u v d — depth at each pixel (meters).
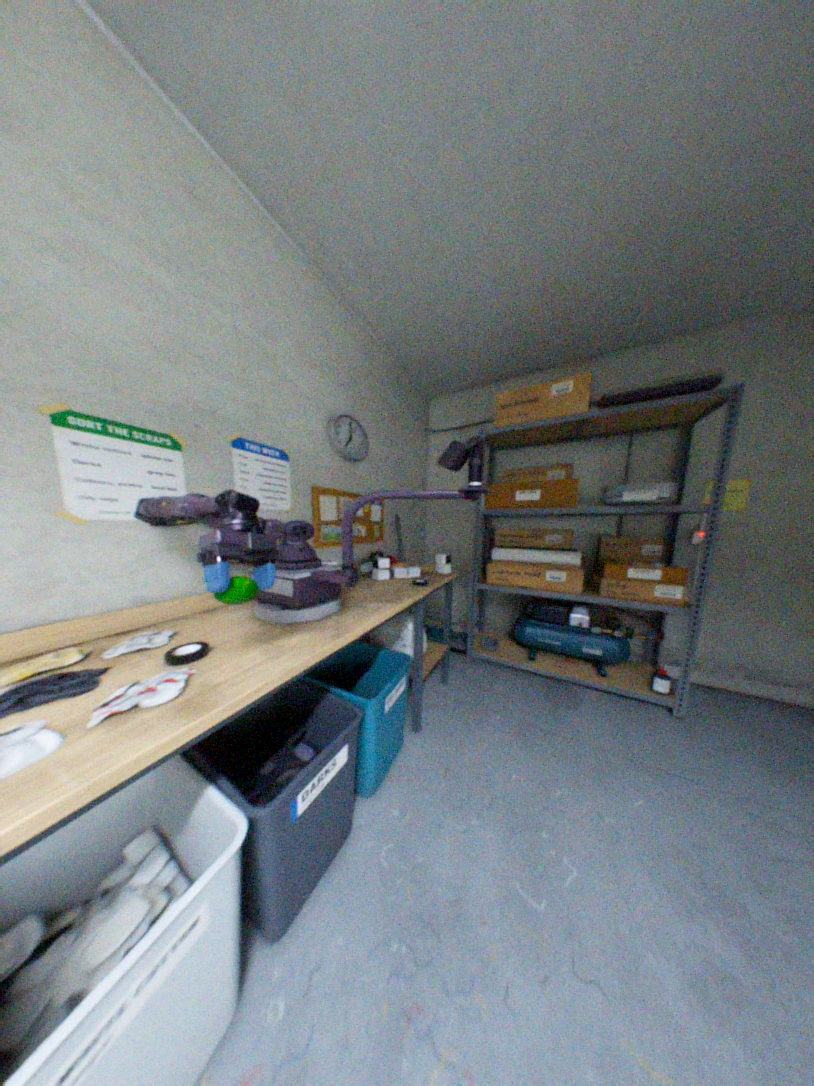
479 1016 0.464
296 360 0.963
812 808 0.811
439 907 0.596
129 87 0.553
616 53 0.541
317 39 0.527
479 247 0.920
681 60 0.548
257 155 0.694
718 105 0.607
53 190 0.481
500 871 0.659
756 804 0.822
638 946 0.543
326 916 0.582
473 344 1.414
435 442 2.050
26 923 0.458
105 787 0.260
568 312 1.198
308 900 0.606
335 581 0.616
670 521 1.412
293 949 0.536
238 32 0.520
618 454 1.515
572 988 0.493
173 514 0.475
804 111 0.615
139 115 0.568
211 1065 0.421
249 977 0.503
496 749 1.018
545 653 1.636
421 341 1.393
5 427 0.456
